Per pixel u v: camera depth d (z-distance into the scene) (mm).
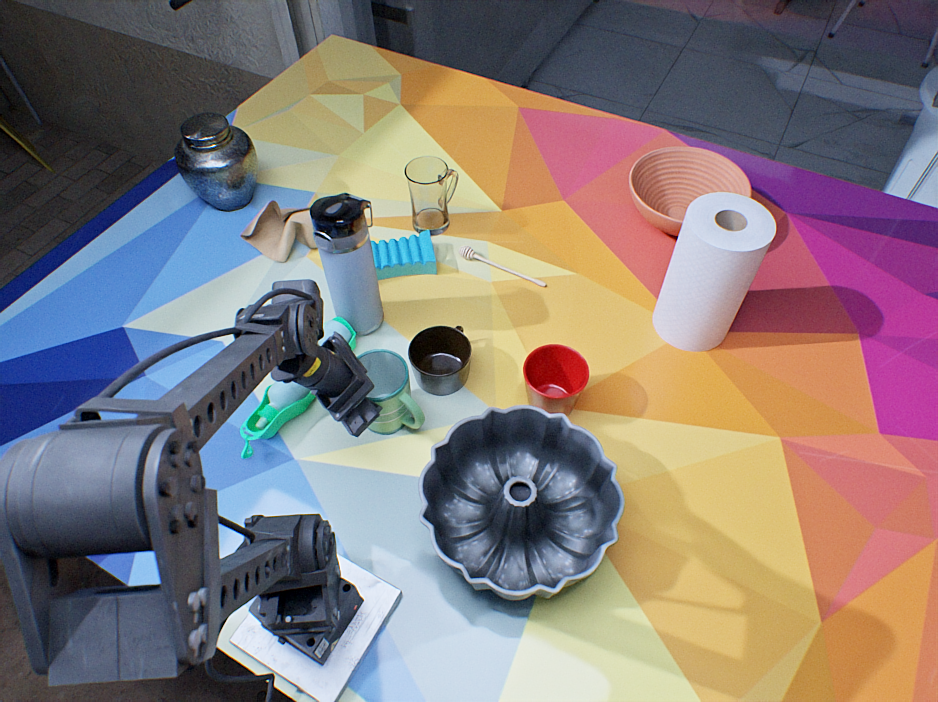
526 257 1215
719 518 906
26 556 336
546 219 1275
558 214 1283
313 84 1577
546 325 1117
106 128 2819
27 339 1122
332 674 783
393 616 837
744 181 1201
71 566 374
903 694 772
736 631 818
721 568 865
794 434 982
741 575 859
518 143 1422
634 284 1169
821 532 891
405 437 992
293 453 980
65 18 2390
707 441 978
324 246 932
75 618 352
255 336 637
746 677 786
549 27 2992
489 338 1103
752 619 826
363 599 828
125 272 1213
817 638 811
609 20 3476
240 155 1211
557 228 1260
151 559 887
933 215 1260
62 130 2981
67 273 1214
